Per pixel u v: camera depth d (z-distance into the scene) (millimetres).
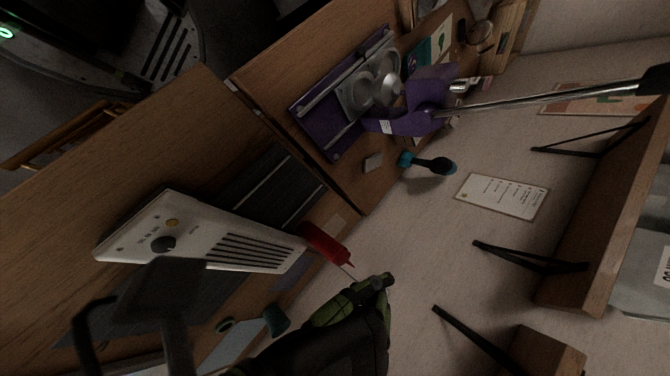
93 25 424
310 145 392
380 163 616
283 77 294
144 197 255
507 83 891
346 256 415
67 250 227
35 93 584
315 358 114
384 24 374
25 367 248
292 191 390
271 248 369
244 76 258
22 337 233
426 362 450
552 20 812
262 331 622
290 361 109
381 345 140
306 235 477
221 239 284
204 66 239
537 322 415
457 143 803
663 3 646
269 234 354
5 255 197
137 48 540
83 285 252
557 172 576
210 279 345
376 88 325
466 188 663
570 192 531
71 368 285
